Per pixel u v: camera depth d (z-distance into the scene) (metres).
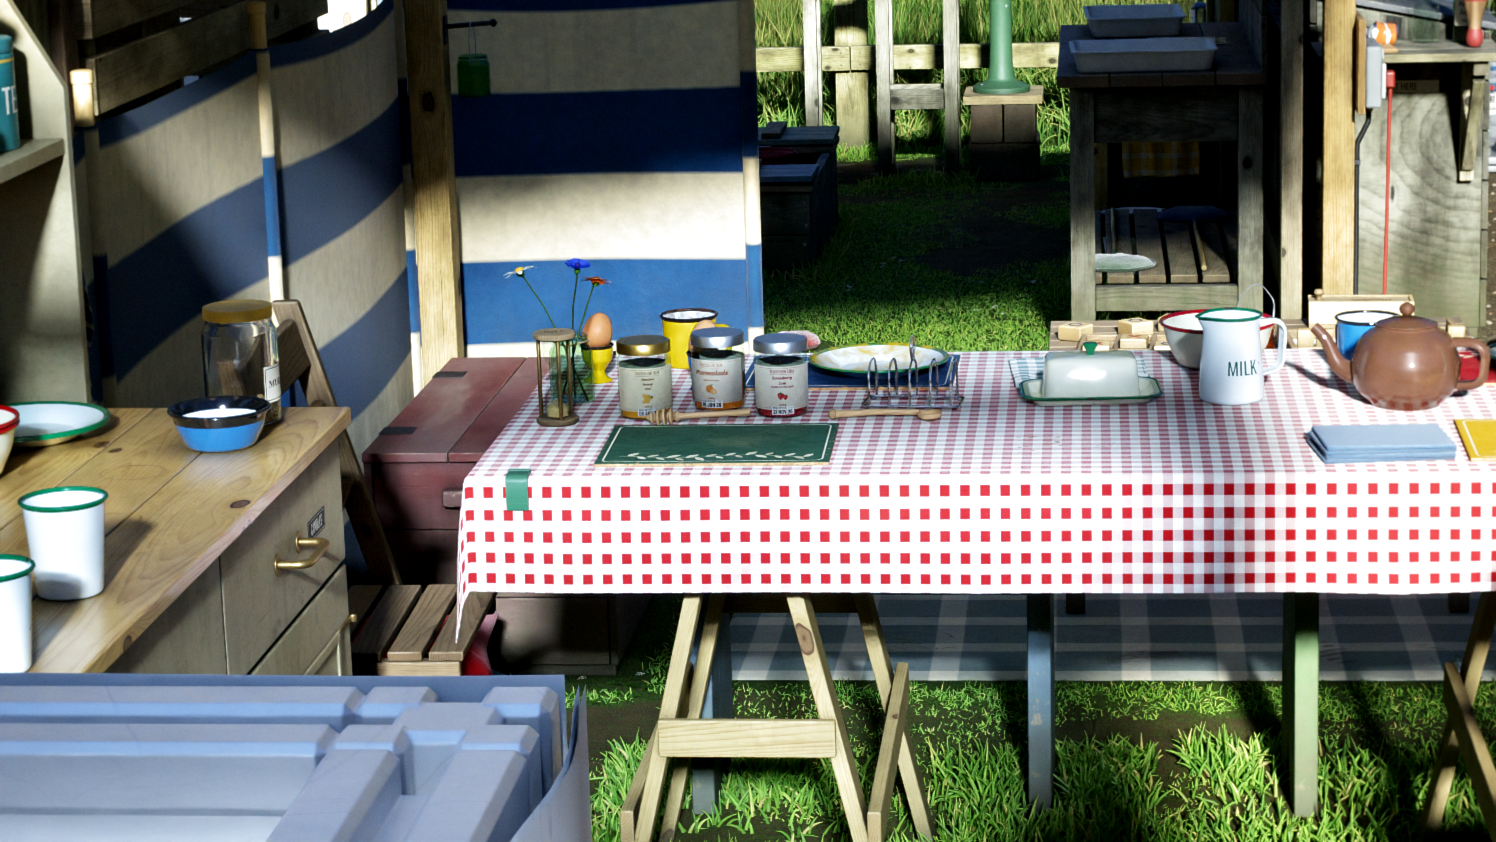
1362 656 5.692
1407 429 4.079
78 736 0.476
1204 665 5.669
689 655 4.182
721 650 5.093
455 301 6.660
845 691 5.600
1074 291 7.987
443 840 0.428
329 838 0.430
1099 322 6.354
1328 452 3.997
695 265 6.774
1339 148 7.834
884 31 11.193
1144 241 8.508
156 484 3.579
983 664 5.717
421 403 6.025
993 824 4.842
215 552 3.333
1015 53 11.840
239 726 0.479
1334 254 7.892
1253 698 5.468
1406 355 4.238
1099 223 8.810
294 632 3.717
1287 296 7.829
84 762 0.473
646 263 6.795
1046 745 4.930
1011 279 9.408
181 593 3.209
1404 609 5.969
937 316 8.888
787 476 4.032
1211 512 3.979
